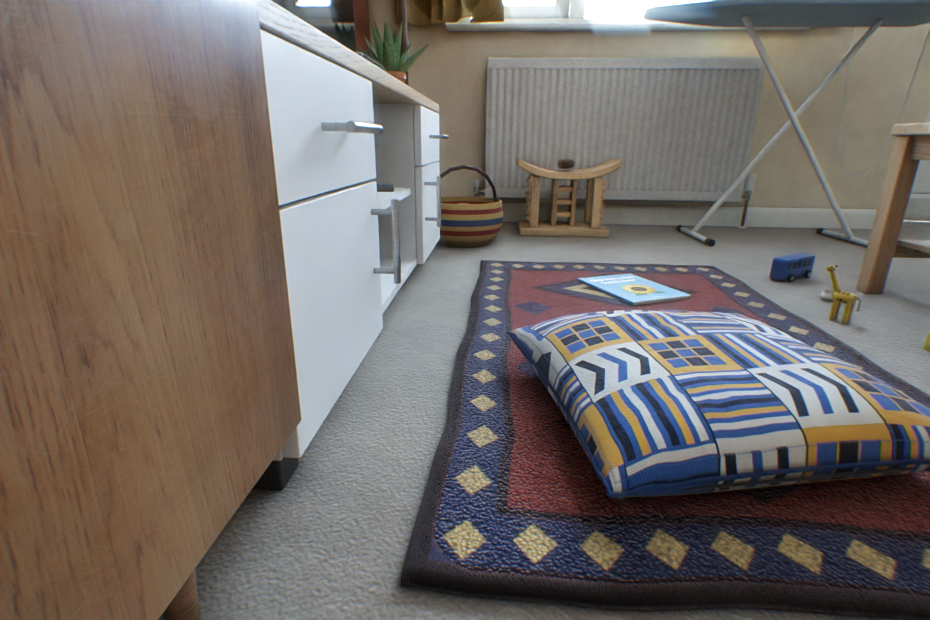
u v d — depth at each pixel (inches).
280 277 15.71
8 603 7.10
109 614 9.01
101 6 8.42
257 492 22.63
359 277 29.16
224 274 12.47
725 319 30.48
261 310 14.50
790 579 17.86
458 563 18.41
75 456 8.17
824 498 22.24
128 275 9.22
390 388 32.28
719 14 73.68
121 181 8.98
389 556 19.20
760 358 24.93
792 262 57.88
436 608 17.08
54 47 7.56
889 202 51.21
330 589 17.77
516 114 91.38
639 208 98.36
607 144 91.83
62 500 7.95
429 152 56.55
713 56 89.75
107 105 8.61
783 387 22.69
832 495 22.44
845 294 44.45
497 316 44.66
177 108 10.47
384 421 28.46
